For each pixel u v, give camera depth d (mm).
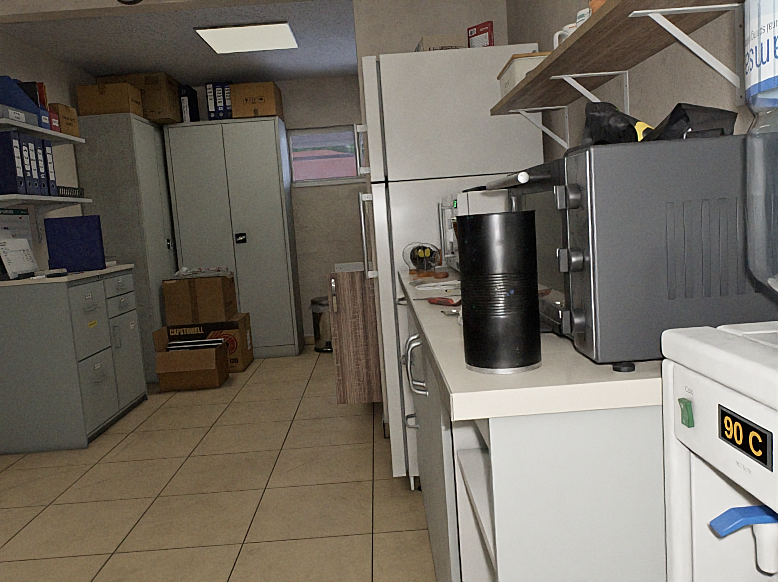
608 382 731
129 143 4586
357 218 5713
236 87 5115
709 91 1286
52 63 4373
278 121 5191
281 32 4210
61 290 3311
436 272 2224
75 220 3675
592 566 766
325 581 1980
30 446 3401
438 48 2599
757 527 604
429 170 2403
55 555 2271
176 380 4487
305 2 3702
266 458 3063
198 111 5511
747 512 603
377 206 2416
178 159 5188
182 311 4855
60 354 3348
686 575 691
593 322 741
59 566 2192
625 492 756
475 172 2406
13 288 3306
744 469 539
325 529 2314
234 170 5203
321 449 3129
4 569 2200
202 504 2603
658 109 1517
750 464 530
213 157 5190
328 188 5680
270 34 4236
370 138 2387
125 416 3954
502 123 2388
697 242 727
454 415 733
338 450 3098
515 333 793
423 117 2381
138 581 2060
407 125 2384
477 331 808
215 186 5216
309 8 3818
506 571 765
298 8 3803
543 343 958
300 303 5725
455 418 733
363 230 2456
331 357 5214
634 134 941
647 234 725
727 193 721
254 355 5377
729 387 558
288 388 4334
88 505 2676
